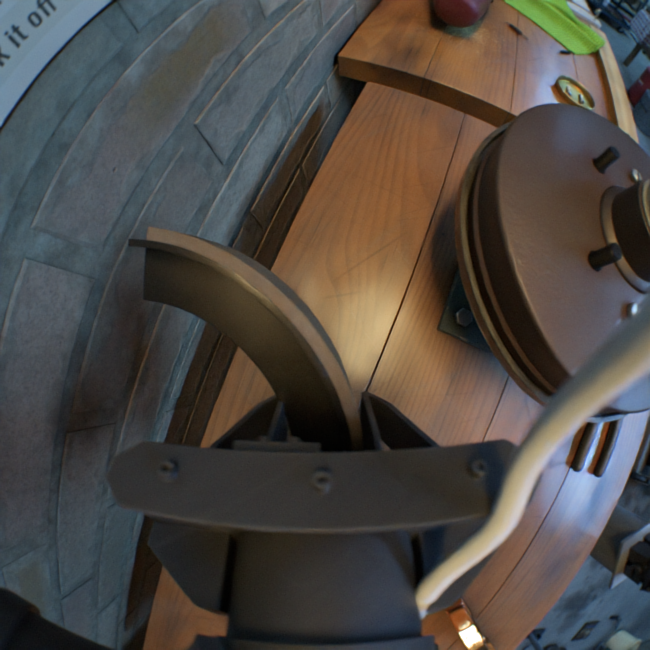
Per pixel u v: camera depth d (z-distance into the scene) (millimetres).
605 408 126
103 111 113
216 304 125
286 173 378
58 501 168
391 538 74
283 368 130
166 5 98
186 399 365
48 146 94
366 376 279
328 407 134
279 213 417
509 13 313
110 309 189
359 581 60
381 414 135
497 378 268
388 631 50
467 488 64
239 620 55
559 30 300
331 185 299
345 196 296
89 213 140
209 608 62
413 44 313
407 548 76
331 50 309
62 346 152
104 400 210
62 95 84
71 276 144
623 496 939
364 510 61
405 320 280
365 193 295
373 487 66
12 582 101
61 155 105
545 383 155
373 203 293
